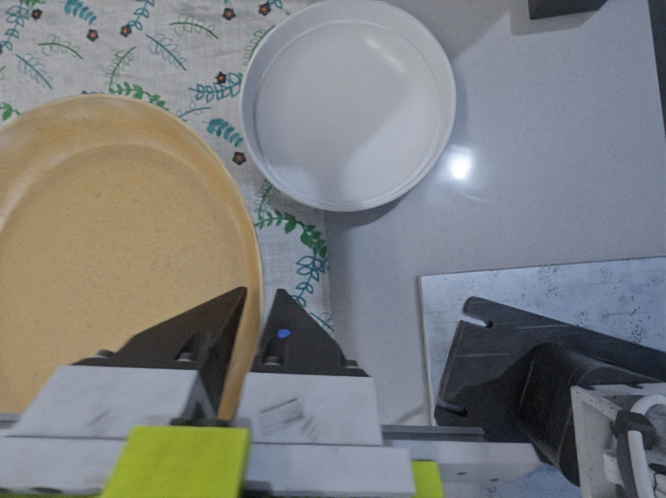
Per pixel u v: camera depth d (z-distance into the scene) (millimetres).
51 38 351
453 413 280
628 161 295
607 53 300
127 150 195
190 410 93
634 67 297
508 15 309
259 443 81
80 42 348
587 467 199
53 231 201
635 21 298
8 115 352
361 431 87
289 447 81
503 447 96
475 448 95
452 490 286
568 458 209
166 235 184
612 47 299
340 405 92
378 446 84
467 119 309
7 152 195
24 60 353
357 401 93
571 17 304
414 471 87
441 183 309
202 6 336
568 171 299
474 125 308
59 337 192
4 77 355
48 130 193
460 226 306
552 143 301
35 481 71
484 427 276
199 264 178
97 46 346
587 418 199
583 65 301
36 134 193
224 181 167
